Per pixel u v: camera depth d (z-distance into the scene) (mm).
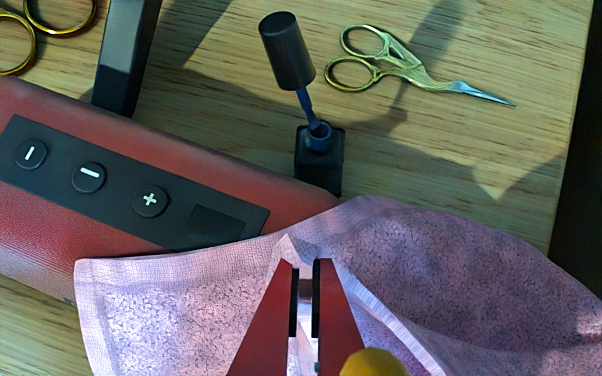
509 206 455
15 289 440
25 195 382
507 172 463
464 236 412
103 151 390
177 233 374
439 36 496
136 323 366
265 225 376
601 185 600
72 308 436
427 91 482
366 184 461
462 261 408
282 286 282
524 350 414
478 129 473
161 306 361
